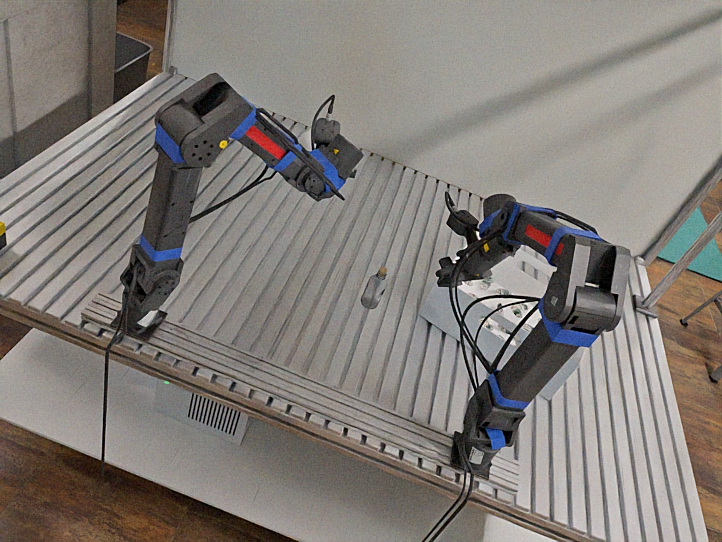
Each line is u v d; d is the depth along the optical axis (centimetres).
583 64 146.5
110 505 152.9
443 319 125.9
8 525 142.8
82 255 113.0
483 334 122.3
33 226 115.2
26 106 175.4
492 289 142.7
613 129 154.0
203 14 162.5
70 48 189.1
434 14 148.1
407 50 154.9
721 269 346.2
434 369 118.4
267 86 170.4
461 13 146.4
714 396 259.4
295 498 144.4
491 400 93.7
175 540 151.4
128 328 100.5
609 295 78.9
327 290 126.0
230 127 81.5
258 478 145.3
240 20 160.9
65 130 204.2
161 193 86.2
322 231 140.3
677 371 264.6
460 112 161.2
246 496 141.1
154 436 145.3
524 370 86.7
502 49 149.1
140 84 263.1
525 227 94.7
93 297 106.6
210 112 80.3
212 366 101.1
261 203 141.2
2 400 140.6
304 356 111.0
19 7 156.7
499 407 92.7
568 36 143.7
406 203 160.2
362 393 108.7
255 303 118.0
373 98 164.8
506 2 142.6
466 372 120.4
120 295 108.7
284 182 150.3
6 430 159.0
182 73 174.5
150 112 155.5
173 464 141.6
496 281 144.9
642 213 165.6
